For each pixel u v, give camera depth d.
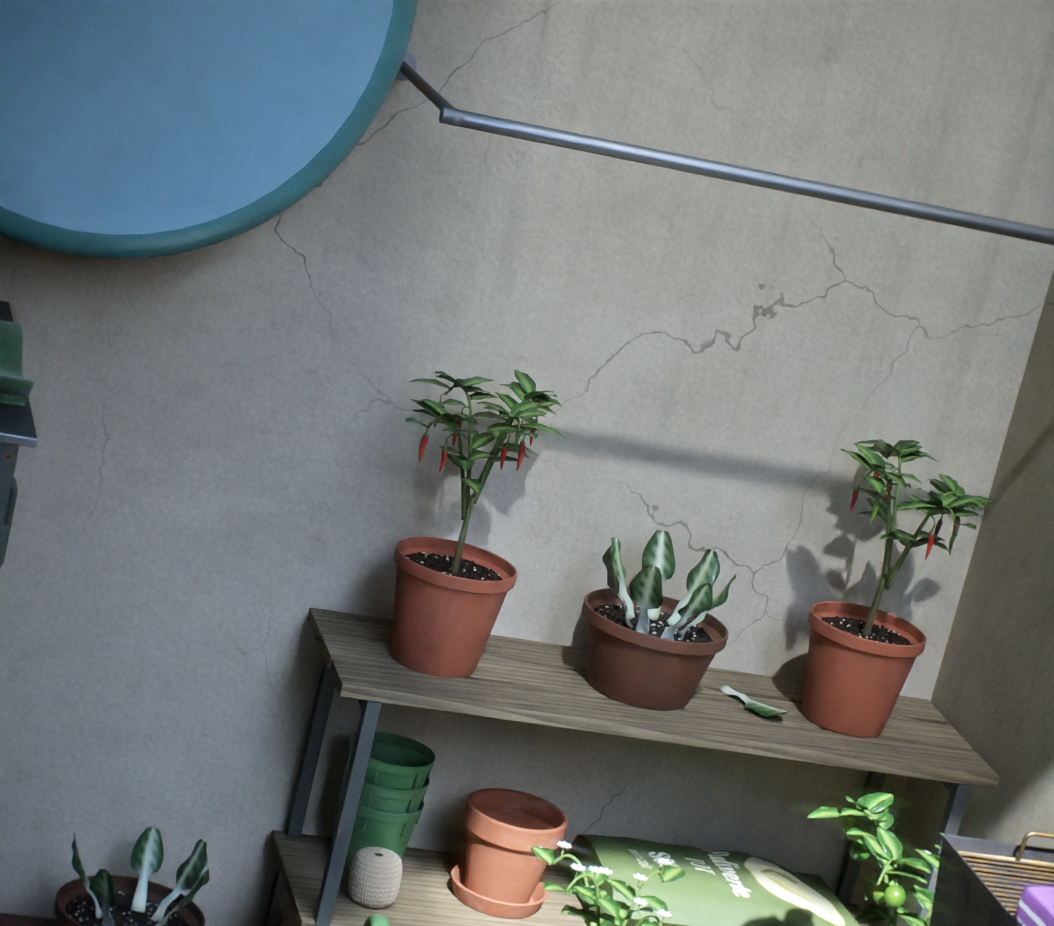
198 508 4.238
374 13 3.832
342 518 4.292
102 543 4.221
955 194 4.356
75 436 4.164
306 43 3.820
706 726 4.206
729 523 4.435
